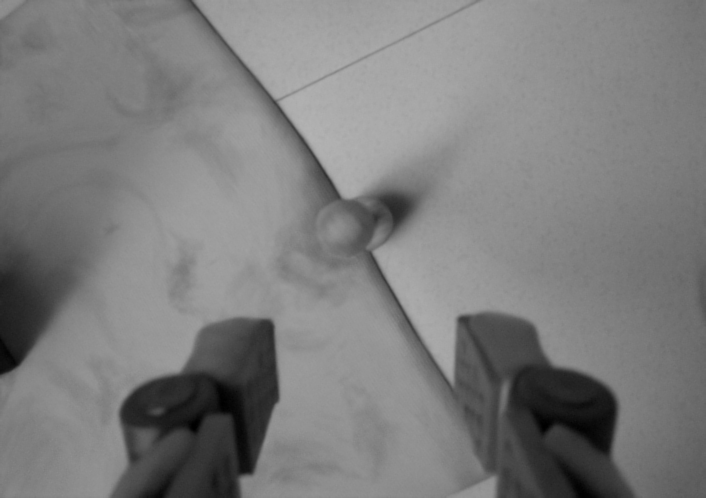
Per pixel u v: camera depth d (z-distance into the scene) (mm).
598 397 67
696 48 193
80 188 227
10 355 234
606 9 196
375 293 212
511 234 205
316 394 217
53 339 233
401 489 215
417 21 206
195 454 61
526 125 202
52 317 232
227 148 217
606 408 65
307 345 217
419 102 207
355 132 211
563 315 204
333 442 217
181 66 218
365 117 210
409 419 213
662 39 194
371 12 208
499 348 80
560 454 59
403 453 214
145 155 222
